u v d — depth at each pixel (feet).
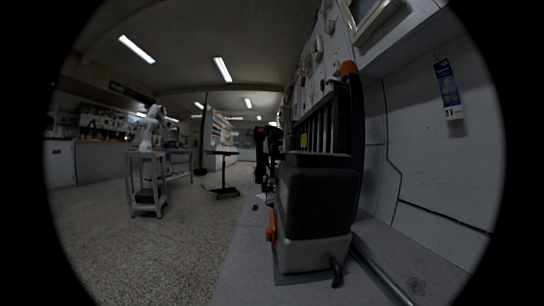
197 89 12.378
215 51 7.167
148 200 3.406
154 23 3.188
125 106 9.565
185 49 6.295
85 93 3.432
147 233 2.485
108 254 1.019
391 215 1.143
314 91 3.054
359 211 1.662
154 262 1.664
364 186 1.755
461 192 0.357
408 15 0.359
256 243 1.032
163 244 2.353
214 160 13.418
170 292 1.152
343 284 0.541
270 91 12.940
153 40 4.397
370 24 0.768
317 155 0.770
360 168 1.300
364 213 1.576
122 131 10.405
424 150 0.804
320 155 0.769
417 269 0.400
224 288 0.518
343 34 1.471
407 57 0.746
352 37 1.130
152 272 1.384
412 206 0.876
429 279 0.251
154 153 3.358
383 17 0.602
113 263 0.928
